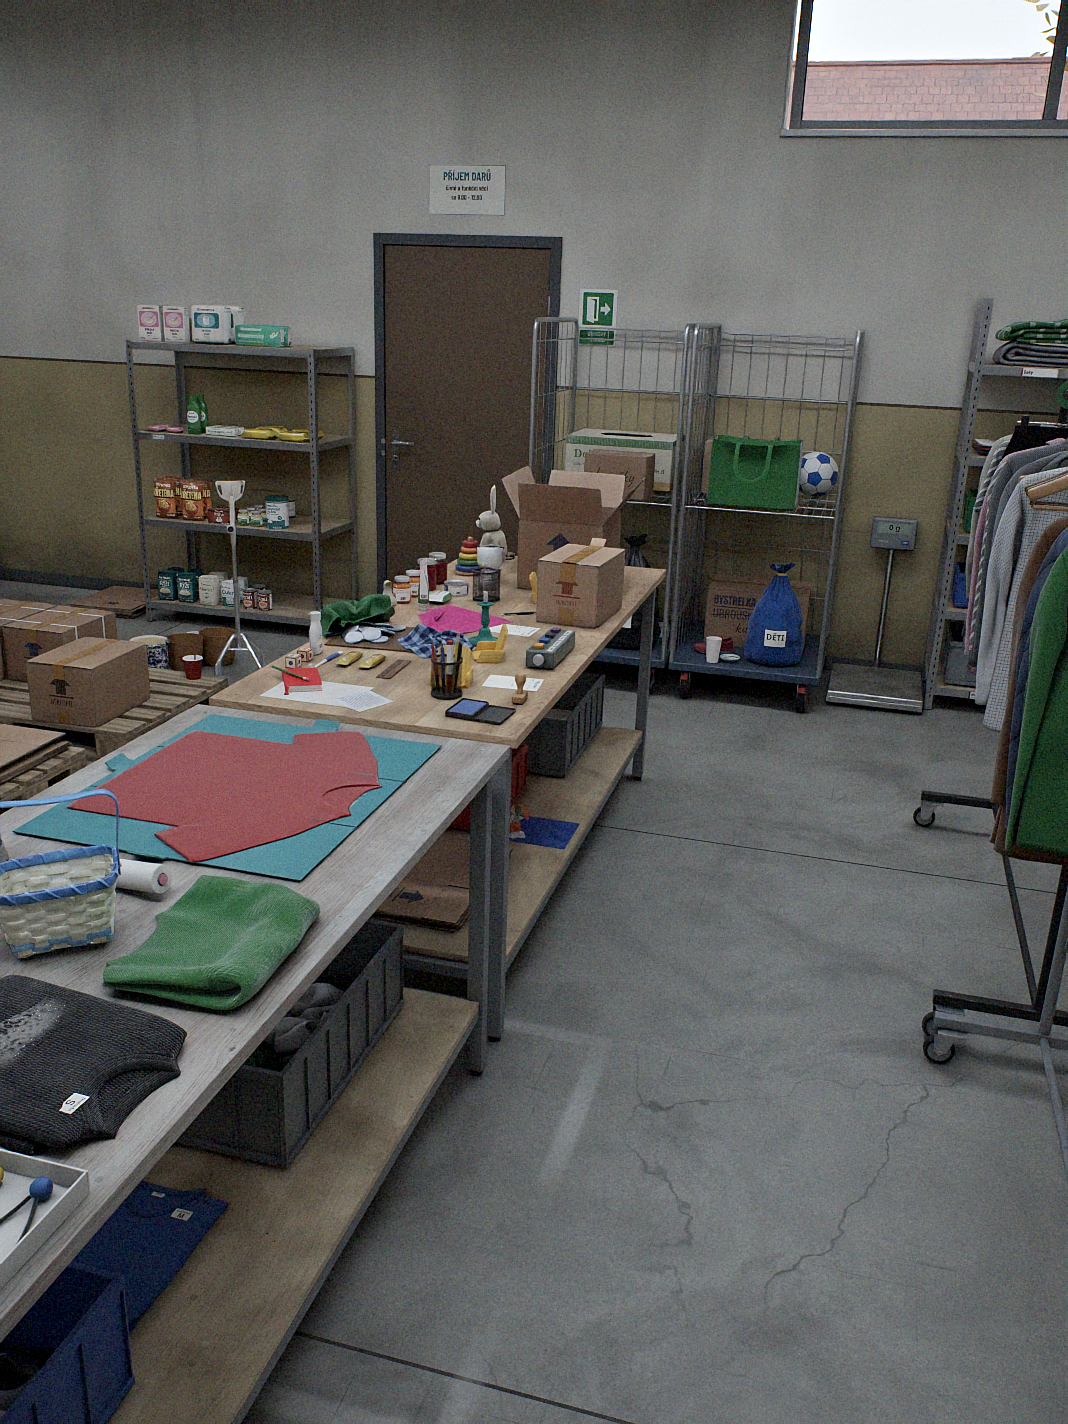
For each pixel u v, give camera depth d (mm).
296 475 6884
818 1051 3086
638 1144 2719
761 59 5575
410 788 2445
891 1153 2720
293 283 6533
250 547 7112
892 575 6141
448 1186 2569
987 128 5476
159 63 6358
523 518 4090
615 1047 3072
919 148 5511
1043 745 2306
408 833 2239
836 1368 2161
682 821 4437
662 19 5636
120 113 6502
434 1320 2231
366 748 2623
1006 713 2540
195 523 6567
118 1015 1586
